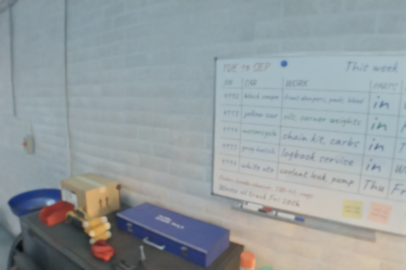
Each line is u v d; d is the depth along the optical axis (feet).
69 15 5.788
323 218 3.256
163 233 3.657
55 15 6.146
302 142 3.293
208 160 4.172
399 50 2.585
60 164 6.882
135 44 4.696
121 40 4.890
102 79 5.352
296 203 3.441
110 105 5.309
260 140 3.603
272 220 3.713
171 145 4.550
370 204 2.930
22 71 7.617
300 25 3.129
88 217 3.869
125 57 4.884
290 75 3.254
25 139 7.545
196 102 4.141
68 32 5.883
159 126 4.636
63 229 4.068
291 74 3.246
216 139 3.983
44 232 3.934
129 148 5.158
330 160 3.131
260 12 3.378
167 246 3.625
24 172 8.549
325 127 3.113
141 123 4.874
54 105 6.645
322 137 3.149
